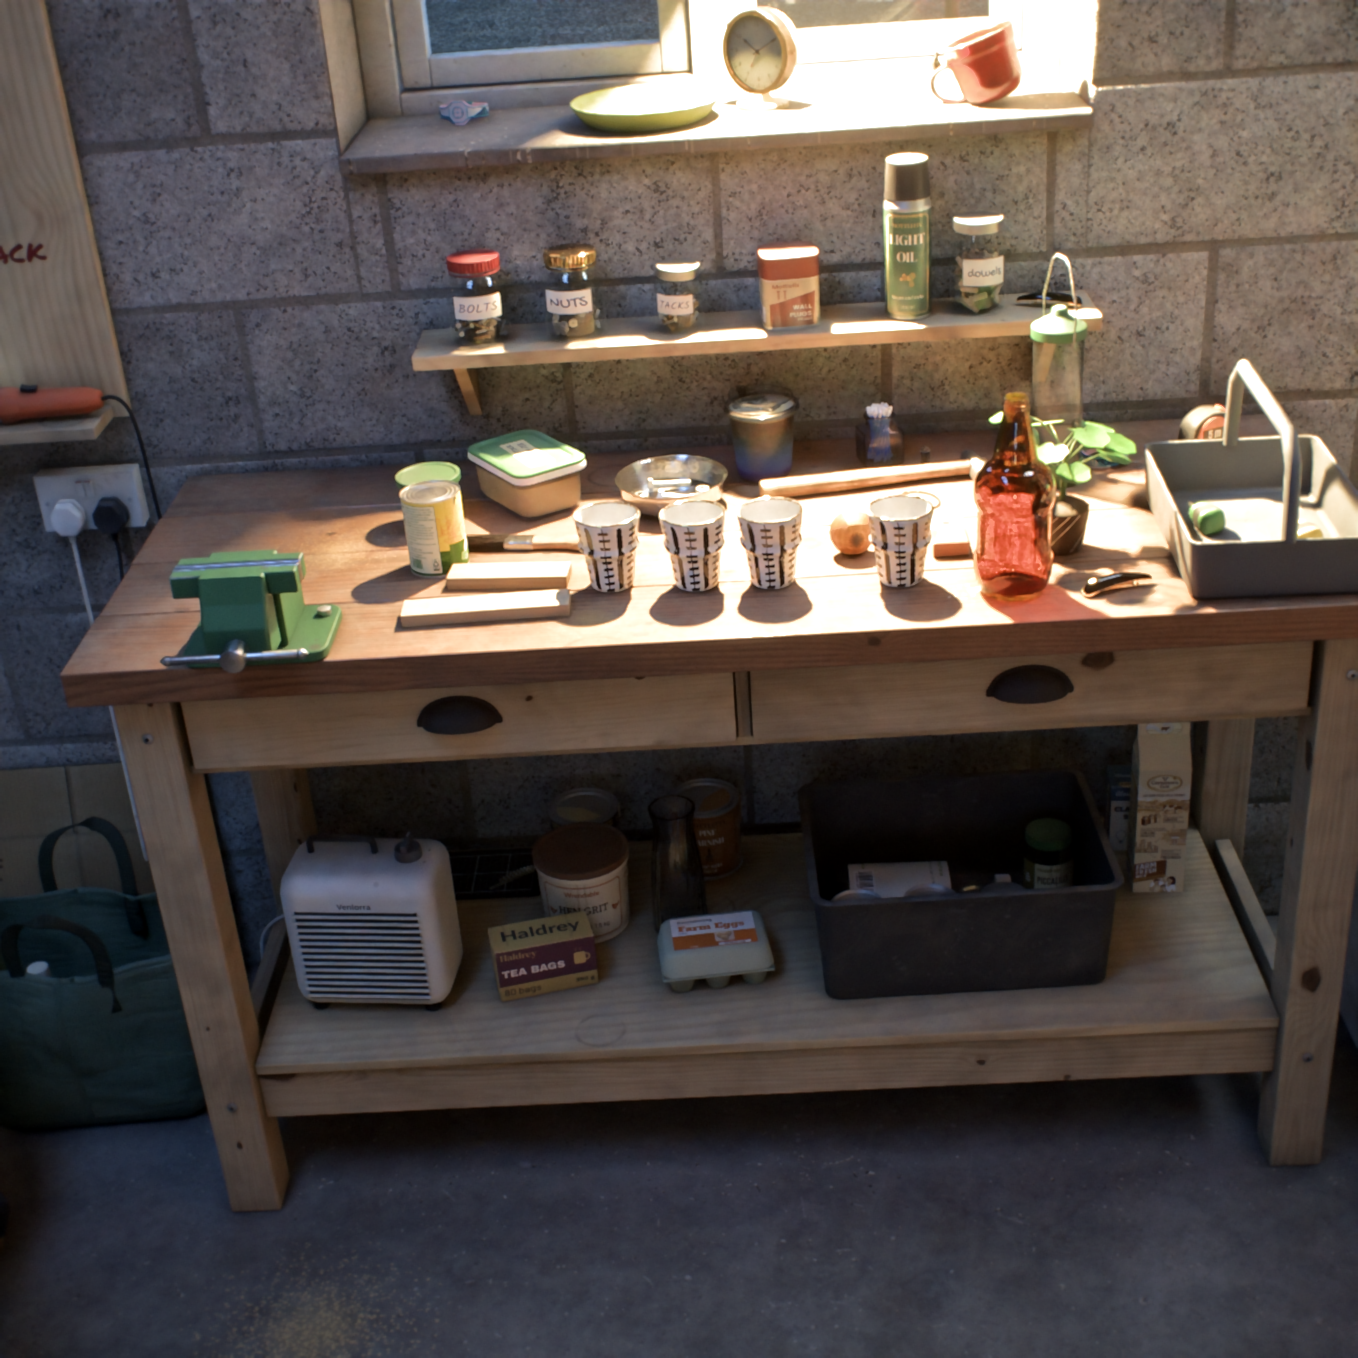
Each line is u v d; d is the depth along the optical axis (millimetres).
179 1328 2442
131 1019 2693
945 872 2709
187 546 2486
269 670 2168
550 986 2613
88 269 2560
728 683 2235
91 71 2458
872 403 2667
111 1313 2473
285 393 2664
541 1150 2697
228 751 2283
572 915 2637
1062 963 2533
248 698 2248
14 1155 2760
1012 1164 2610
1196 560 2126
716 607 2218
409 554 2354
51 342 2609
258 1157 2574
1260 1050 2506
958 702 2246
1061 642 2145
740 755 2940
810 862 2560
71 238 2540
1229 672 2225
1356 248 2558
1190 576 2145
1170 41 2432
